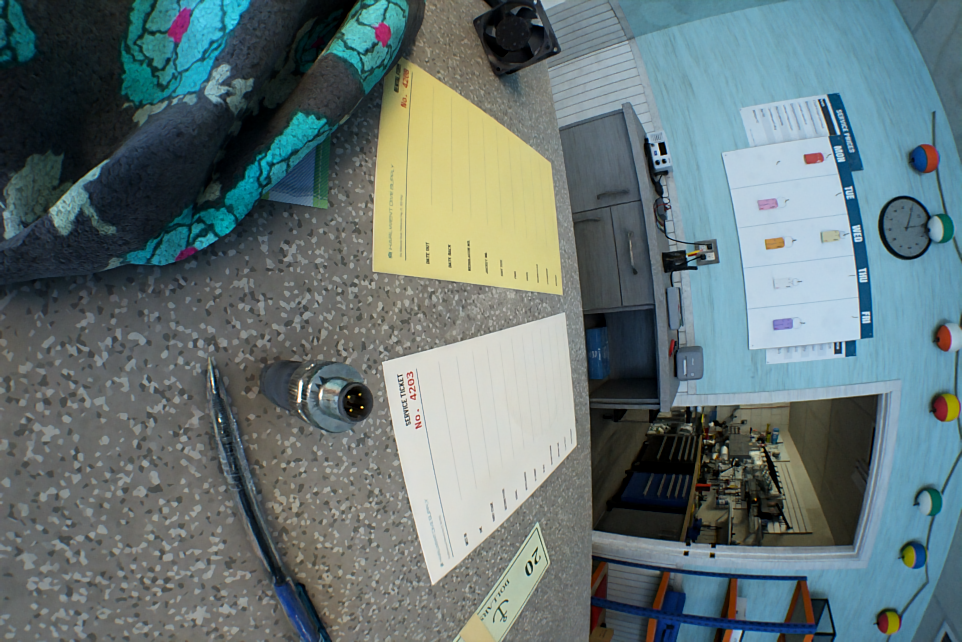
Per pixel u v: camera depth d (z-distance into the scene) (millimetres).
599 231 1439
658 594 1365
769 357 1346
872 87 928
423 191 193
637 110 1683
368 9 98
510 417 244
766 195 1322
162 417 78
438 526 172
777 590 1164
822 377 1184
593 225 1454
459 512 188
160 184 61
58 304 53
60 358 52
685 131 1545
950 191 749
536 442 271
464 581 182
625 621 1675
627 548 1720
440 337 195
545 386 291
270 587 92
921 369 869
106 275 67
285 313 123
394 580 141
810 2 1022
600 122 1410
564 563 301
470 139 236
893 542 827
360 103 121
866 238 1048
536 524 260
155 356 79
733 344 1454
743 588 1283
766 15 1186
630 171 1349
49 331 50
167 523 70
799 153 1202
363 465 142
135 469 66
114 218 52
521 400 258
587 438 366
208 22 60
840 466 2293
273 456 109
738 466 3819
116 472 61
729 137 1416
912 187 877
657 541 1708
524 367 266
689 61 1482
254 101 98
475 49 255
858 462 1823
